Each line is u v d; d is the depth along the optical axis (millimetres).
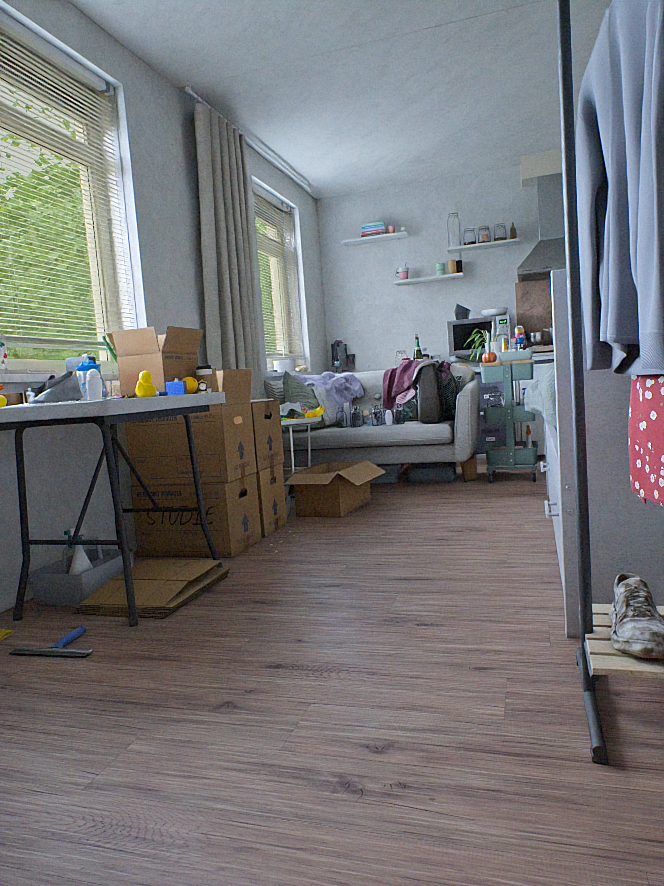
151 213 3344
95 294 2990
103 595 2254
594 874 913
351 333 6066
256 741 1325
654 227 1063
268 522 3186
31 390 2001
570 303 1287
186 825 1082
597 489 1653
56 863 1015
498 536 2831
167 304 3454
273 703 1479
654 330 1071
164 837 1057
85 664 1780
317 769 1212
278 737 1333
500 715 1354
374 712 1405
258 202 5129
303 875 952
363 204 5898
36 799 1185
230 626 1986
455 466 4579
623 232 1244
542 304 5529
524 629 1794
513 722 1323
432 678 1543
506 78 3838
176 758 1284
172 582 2286
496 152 5117
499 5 3069
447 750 1242
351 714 1404
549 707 1371
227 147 3897
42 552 2507
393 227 5715
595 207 1460
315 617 2009
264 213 5013
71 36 2801
